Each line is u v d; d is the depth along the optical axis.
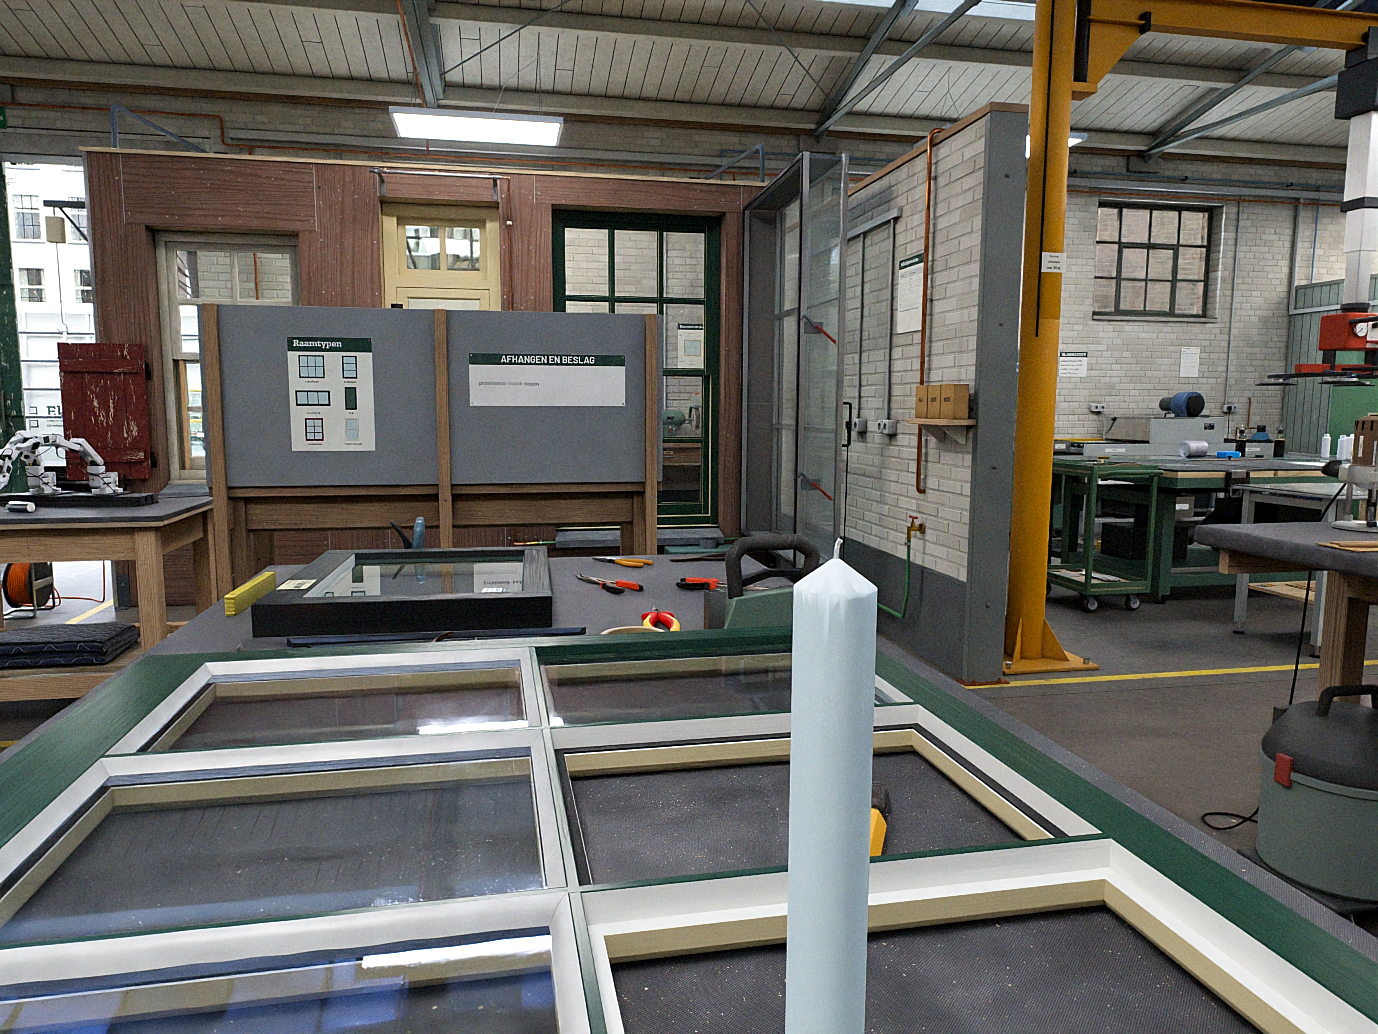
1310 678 4.135
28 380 11.831
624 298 5.983
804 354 4.683
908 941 0.596
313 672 1.057
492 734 0.832
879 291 4.882
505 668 1.077
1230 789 2.919
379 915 0.533
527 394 3.556
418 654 1.098
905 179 4.545
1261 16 4.278
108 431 5.247
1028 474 4.260
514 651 1.120
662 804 0.799
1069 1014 0.525
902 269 4.585
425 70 6.638
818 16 6.767
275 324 3.355
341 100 7.408
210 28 6.622
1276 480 5.369
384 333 3.431
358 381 3.431
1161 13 4.180
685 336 8.209
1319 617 4.430
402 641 1.299
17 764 0.754
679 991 0.544
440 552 1.857
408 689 0.996
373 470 3.481
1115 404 9.123
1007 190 3.779
